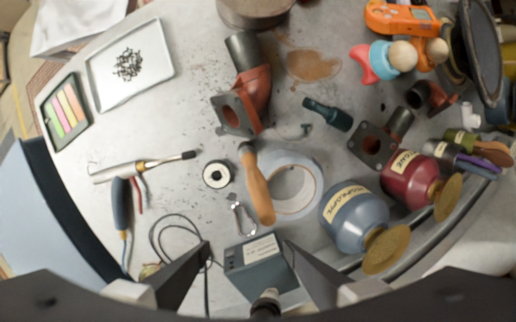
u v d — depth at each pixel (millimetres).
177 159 289
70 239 267
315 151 338
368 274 237
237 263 302
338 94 319
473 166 249
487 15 187
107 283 309
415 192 287
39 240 242
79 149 259
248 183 162
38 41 227
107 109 243
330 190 354
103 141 268
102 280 301
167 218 324
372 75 288
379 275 265
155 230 326
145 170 282
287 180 343
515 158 246
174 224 329
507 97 314
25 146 205
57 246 258
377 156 290
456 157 288
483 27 217
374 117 343
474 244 191
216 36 262
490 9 243
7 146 763
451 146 313
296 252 115
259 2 201
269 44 279
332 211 315
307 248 395
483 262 155
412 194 291
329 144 340
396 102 344
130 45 234
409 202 300
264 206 120
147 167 281
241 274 293
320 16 277
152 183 303
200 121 293
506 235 147
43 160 257
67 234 264
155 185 305
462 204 278
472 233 209
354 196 303
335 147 343
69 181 267
